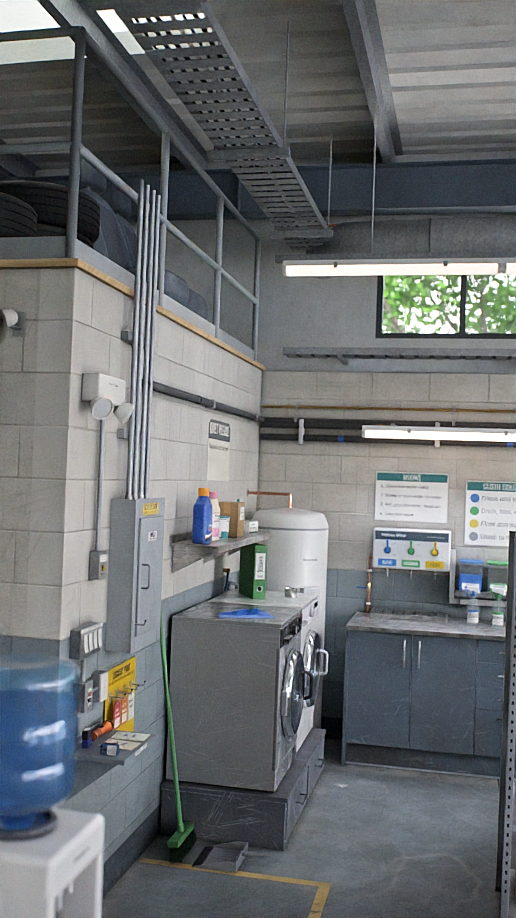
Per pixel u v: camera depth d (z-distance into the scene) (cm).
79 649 348.3
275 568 597.9
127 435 392.4
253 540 535.3
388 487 639.1
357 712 583.0
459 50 488.9
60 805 345.5
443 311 1595.7
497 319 1614.5
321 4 450.5
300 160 667.6
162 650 442.5
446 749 570.2
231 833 453.3
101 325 369.6
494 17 455.9
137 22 315.5
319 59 506.6
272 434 653.1
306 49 495.1
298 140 633.6
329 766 582.1
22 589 344.7
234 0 445.9
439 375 634.0
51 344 344.5
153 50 335.0
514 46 481.8
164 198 448.7
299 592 597.2
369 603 636.5
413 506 634.9
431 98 552.7
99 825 225.3
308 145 640.5
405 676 576.9
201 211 662.0
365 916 382.6
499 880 410.2
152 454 435.6
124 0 293.1
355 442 641.2
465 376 630.1
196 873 418.3
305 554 598.7
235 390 588.2
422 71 516.9
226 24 470.5
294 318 665.7
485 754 565.0
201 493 473.6
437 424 626.3
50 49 518.3
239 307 675.1
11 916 201.4
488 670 565.8
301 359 663.9
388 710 578.7
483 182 618.4
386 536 624.1
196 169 501.9
